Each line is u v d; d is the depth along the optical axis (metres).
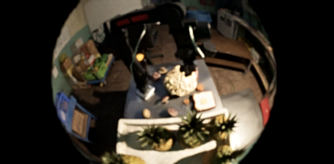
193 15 1.816
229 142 0.277
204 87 0.578
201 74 0.649
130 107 0.556
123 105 1.428
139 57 0.626
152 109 0.533
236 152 0.140
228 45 1.395
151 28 3.439
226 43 1.441
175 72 0.553
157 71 0.726
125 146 0.376
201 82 0.606
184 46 0.290
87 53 1.849
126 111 0.539
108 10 2.251
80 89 1.823
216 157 0.199
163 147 0.281
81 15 1.804
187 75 0.295
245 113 0.955
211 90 0.555
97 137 1.046
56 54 0.983
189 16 1.913
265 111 0.737
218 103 0.489
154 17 0.231
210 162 0.203
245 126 0.810
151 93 0.600
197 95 0.523
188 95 0.559
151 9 0.214
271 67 0.921
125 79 1.803
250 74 1.423
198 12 2.143
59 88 1.216
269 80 0.911
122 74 1.912
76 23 1.694
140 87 0.516
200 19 1.830
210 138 0.300
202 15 1.743
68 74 1.460
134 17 0.243
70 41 1.649
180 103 0.534
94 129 1.142
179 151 0.346
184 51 0.294
